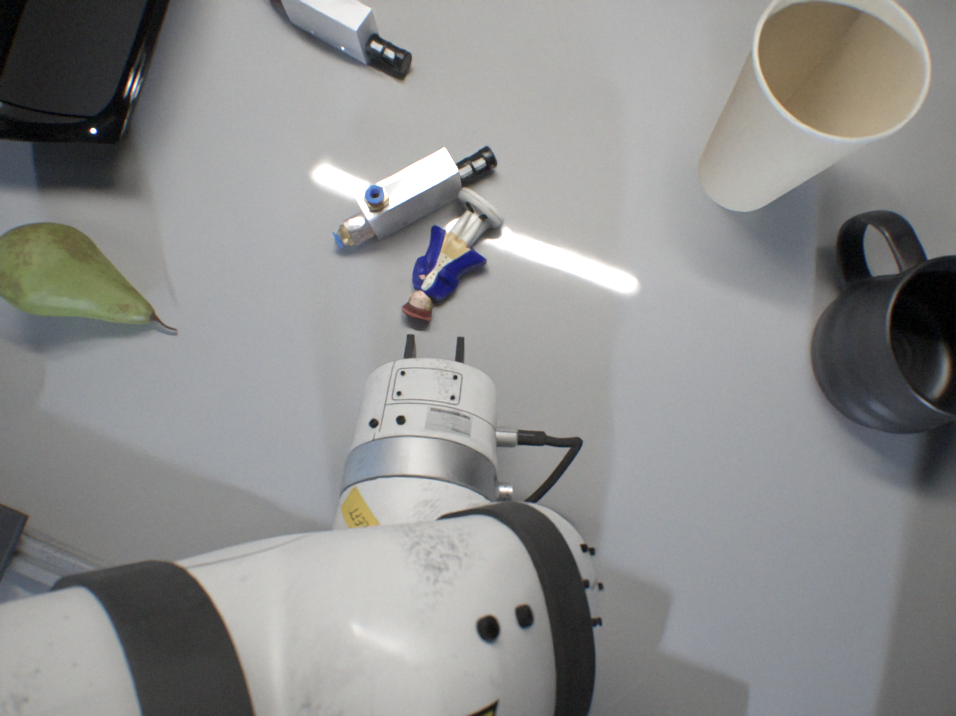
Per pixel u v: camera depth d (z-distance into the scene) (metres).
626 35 0.435
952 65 0.434
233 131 0.423
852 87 0.343
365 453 0.284
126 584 0.132
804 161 0.321
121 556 0.381
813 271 0.411
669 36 0.435
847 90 0.347
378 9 0.437
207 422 0.394
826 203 0.418
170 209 0.415
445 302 0.406
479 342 0.402
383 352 0.401
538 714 0.167
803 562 0.383
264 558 0.165
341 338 0.402
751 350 0.402
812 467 0.391
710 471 0.391
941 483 0.390
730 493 0.389
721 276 0.410
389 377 0.319
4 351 0.400
